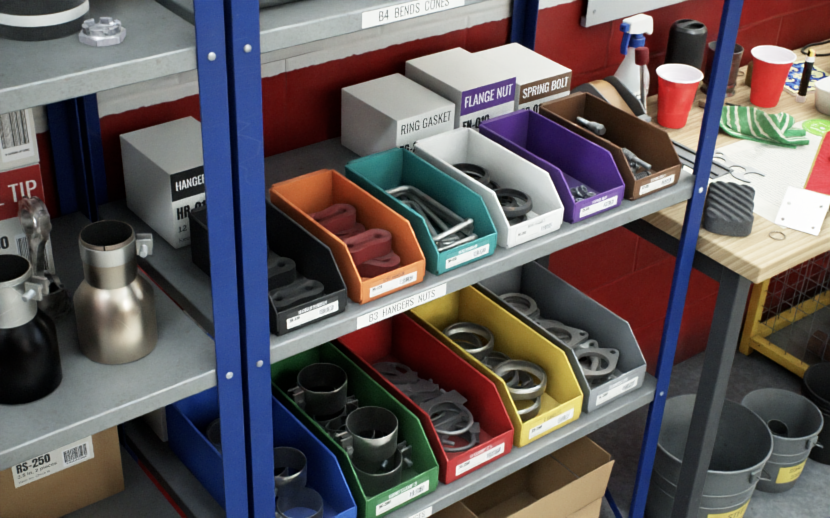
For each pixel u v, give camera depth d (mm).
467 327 2368
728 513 2661
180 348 1603
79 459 1920
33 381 1477
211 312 1678
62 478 1918
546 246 1885
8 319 1437
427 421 2032
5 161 1587
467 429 2096
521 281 2512
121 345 1549
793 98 2715
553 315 2460
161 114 1930
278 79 2042
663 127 2556
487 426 2161
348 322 1682
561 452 2557
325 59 2085
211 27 1321
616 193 1959
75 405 1494
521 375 2297
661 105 2535
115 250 1492
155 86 1900
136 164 1832
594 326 2365
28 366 1462
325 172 1868
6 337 1444
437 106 2033
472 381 2155
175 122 1894
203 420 2127
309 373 2153
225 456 1647
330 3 1458
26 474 1869
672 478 2636
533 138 2110
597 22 2449
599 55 2531
